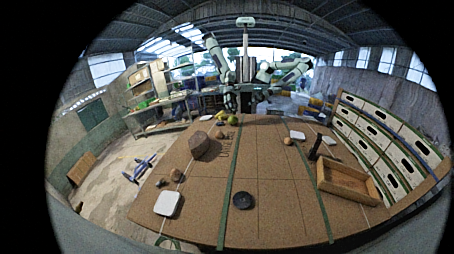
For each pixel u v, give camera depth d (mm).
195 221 280
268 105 3896
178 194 321
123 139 2587
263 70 791
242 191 343
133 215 259
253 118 783
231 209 311
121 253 97
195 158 457
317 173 393
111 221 778
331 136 658
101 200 940
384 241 167
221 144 537
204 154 484
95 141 1794
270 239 253
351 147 590
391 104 1583
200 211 302
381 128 329
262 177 395
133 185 1246
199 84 3154
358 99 441
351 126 563
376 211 265
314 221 279
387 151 307
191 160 455
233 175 400
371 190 306
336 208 300
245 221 287
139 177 1366
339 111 658
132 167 1531
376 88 1973
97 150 1951
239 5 1378
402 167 221
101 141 2092
